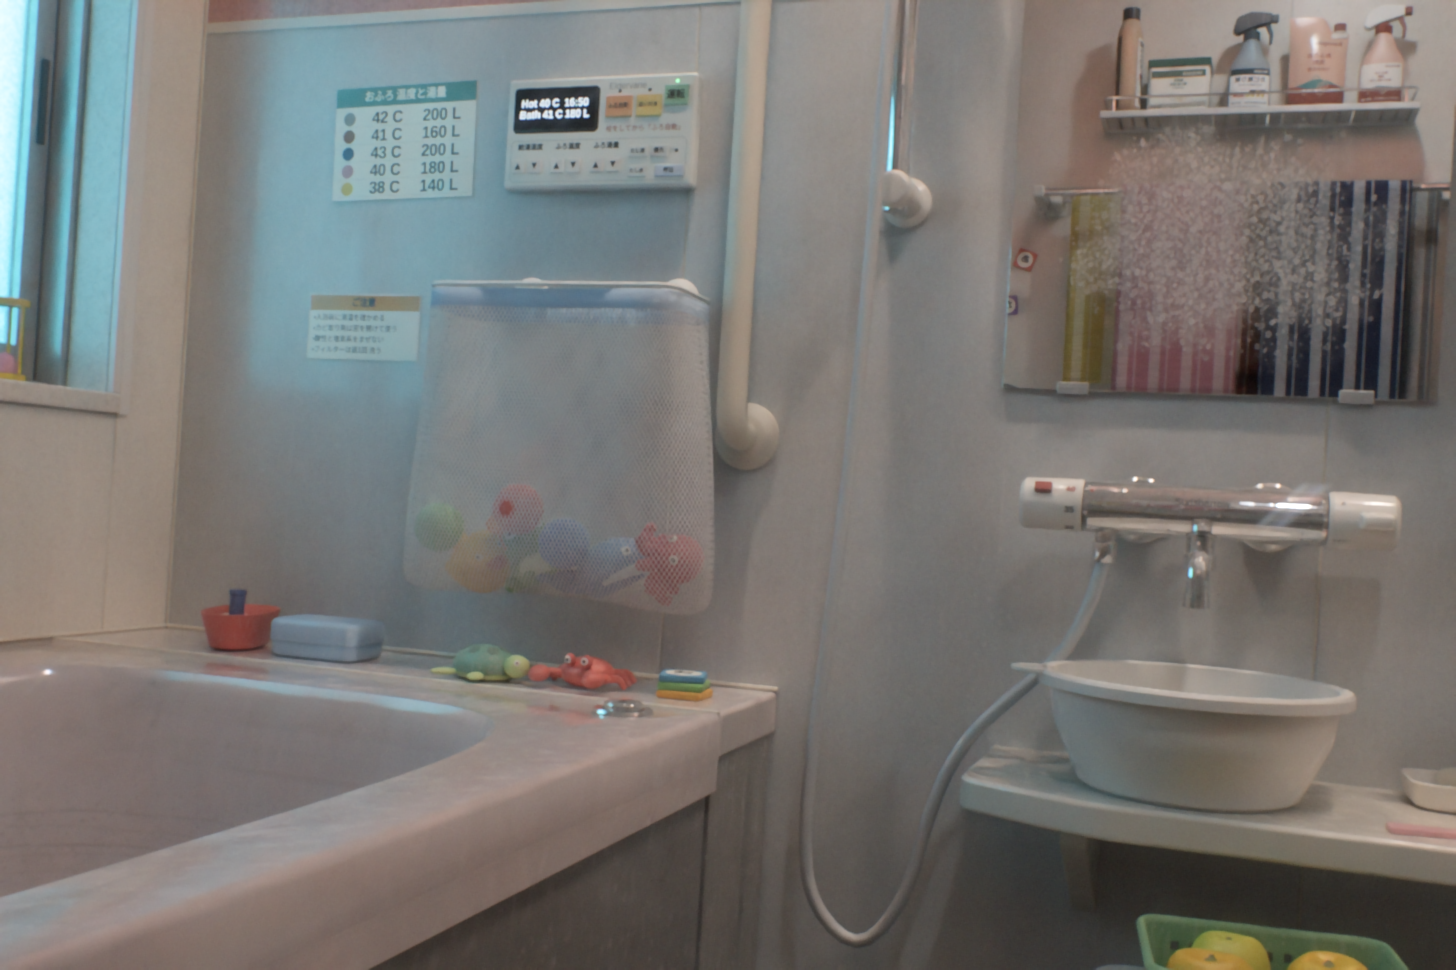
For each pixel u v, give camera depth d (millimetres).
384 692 1330
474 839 894
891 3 1394
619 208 1583
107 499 1661
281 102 1733
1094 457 1408
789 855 1498
